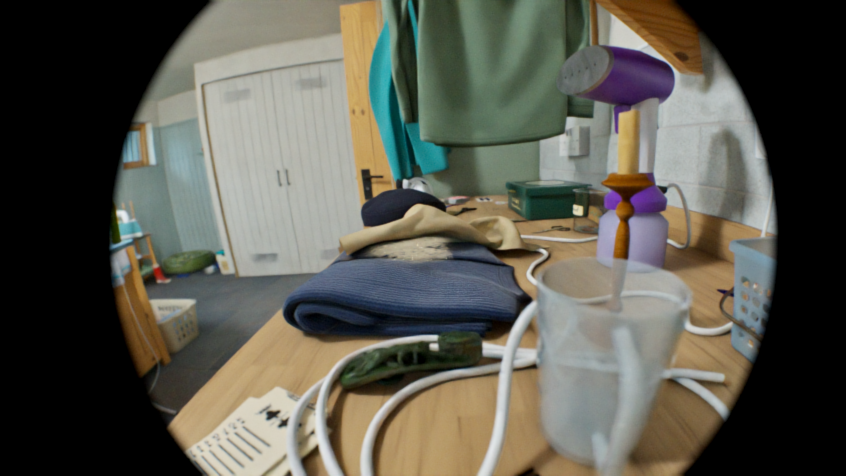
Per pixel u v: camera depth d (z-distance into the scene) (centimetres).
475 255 41.7
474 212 90.4
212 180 280.5
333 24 229.0
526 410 18.1
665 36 36.5
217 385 21.0
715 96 38.2
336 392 20.6
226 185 285.8
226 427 16.2
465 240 47.1
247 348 26.2
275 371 23.0
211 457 13.7
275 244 303.1
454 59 66.3
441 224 42.5
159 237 342.8
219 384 21.2
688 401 16.6
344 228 299.2
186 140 343.2
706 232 42.3
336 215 295.5
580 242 52.7
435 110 66.6
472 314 26.4
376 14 153.0
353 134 171.2
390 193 69.4
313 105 267.2
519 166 127.2
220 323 212.3
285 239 301.8
